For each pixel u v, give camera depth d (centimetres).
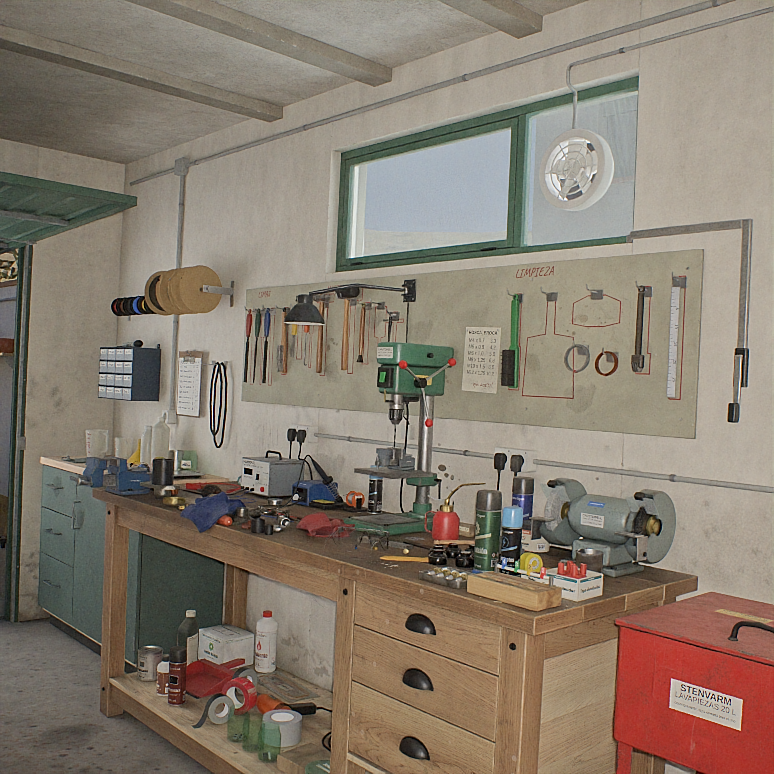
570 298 252.5
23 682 364.7
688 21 229.4
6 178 310.5
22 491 452.1
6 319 626.0
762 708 156.5
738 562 215.2
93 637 395.3
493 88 281.0
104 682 335.1
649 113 237.8
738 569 215.1
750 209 215.6
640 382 234.4
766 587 209.6
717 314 221.5
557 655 192.4
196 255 421.2
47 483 441.8
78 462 424.0
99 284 476.8
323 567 228.0
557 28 262.2
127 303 450.8
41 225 404.8
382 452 273.4
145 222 463.3
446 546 250.1
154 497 320.6
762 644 164.6
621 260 240.0
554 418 255.5
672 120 232.4
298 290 352.5
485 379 275.7
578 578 194.5
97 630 392.2
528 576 207.0
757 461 212.5
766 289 212.0
